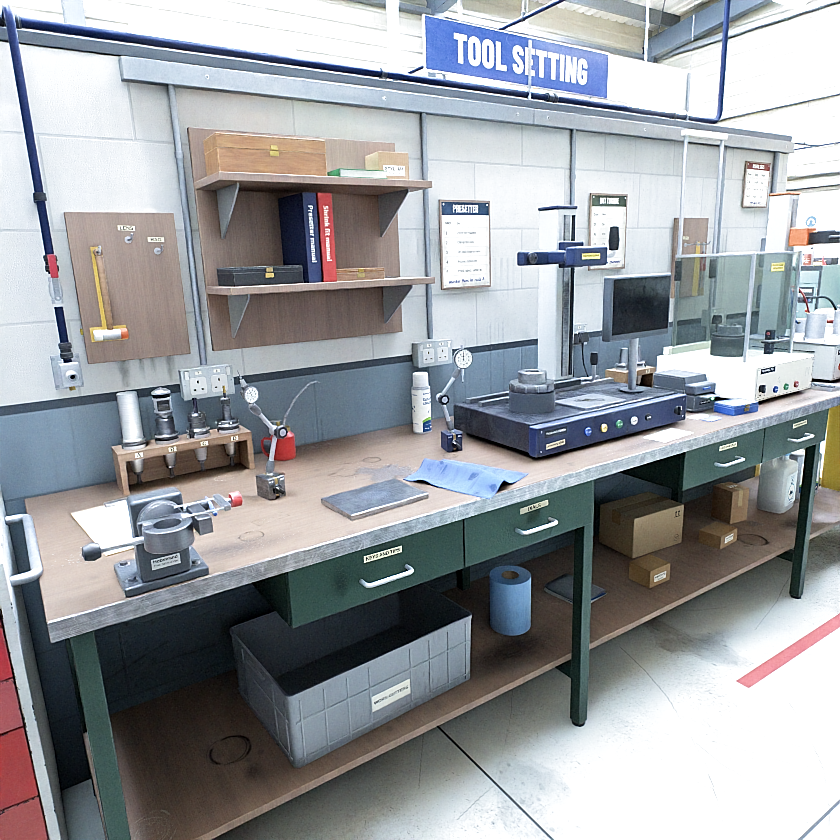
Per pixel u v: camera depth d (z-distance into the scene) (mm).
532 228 2484
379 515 1493
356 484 1709
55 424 1706
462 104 2169
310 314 2021
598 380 2372
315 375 2094
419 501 1571
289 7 7876
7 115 1531
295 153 1731
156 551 1075
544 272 2206
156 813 1526
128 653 1924
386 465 1860
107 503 1601
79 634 1118
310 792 1851
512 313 2507
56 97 1577
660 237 2906
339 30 8266
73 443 1738
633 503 2837
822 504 3215
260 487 1631
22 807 1183
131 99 1666
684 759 1921
